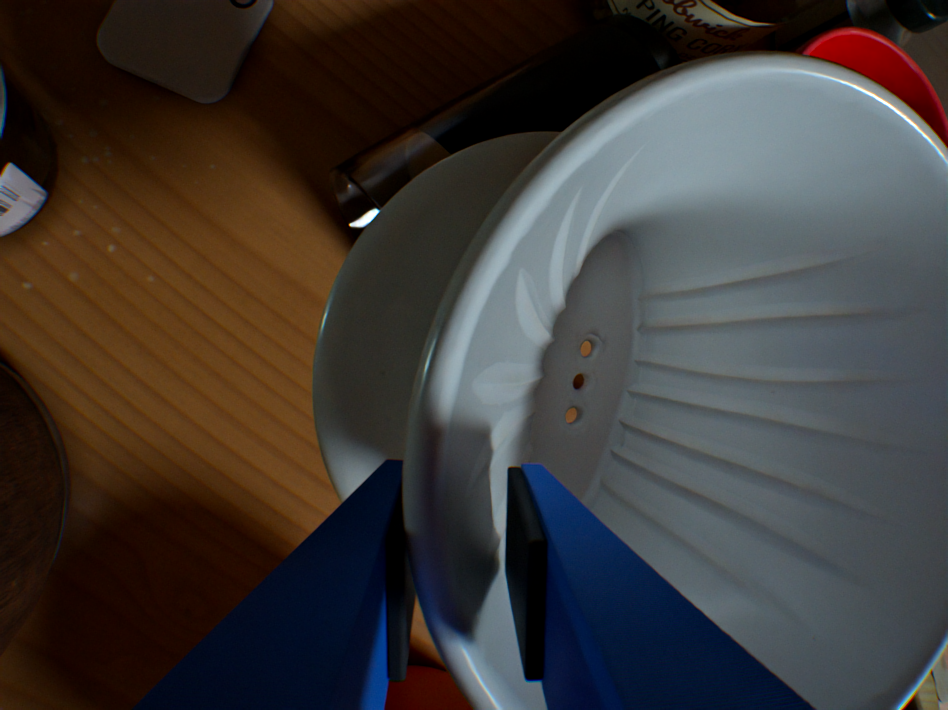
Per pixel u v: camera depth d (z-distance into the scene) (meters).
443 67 0.310
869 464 0.128
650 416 0.155
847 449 0.131
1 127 0.165
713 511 0.138
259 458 0.252
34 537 0.160
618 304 0.162
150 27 0.252
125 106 0.253
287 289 0.269
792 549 0.126
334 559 0.054
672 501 0.143
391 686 0.229
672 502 0.143
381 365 0.140
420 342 0.144
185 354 0.248
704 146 0.121
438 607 0.065
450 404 0.069
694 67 0.085
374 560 0.055
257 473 0.251
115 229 0.245
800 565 0.123
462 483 0.080
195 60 0.258
